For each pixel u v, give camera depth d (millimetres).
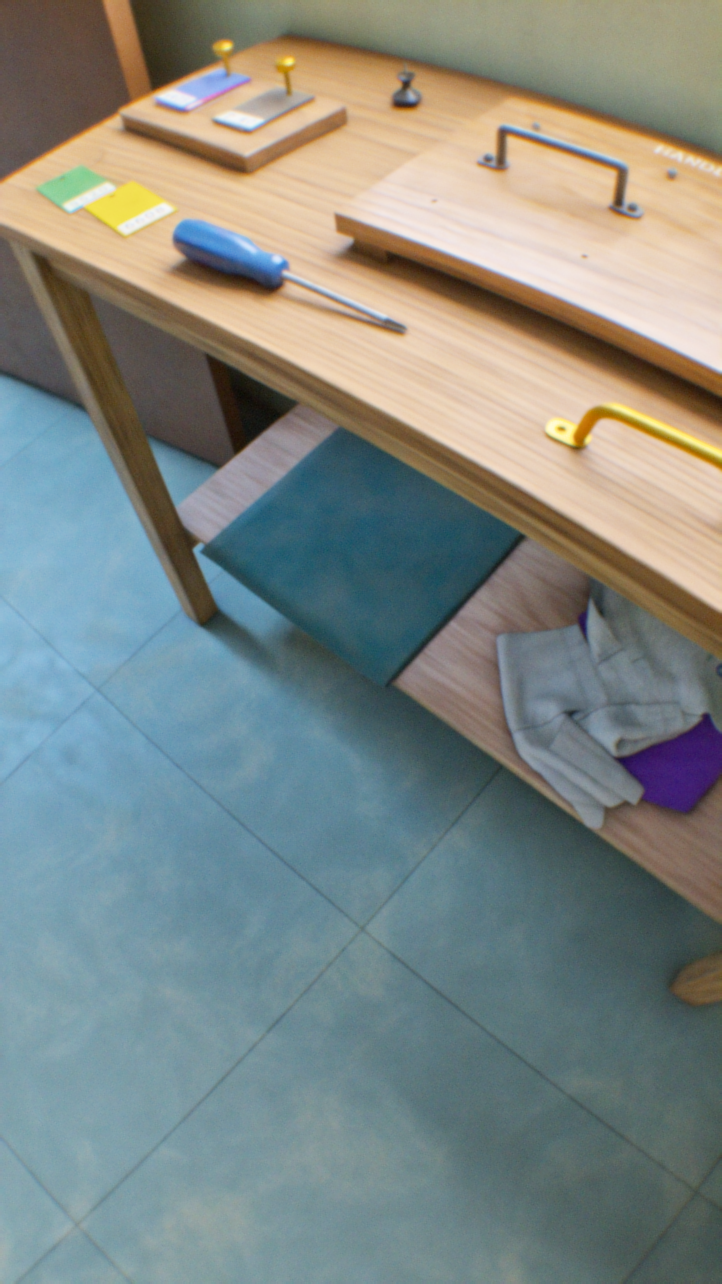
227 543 1096
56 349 1436
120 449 935
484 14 627
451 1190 864
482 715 939
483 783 1125
